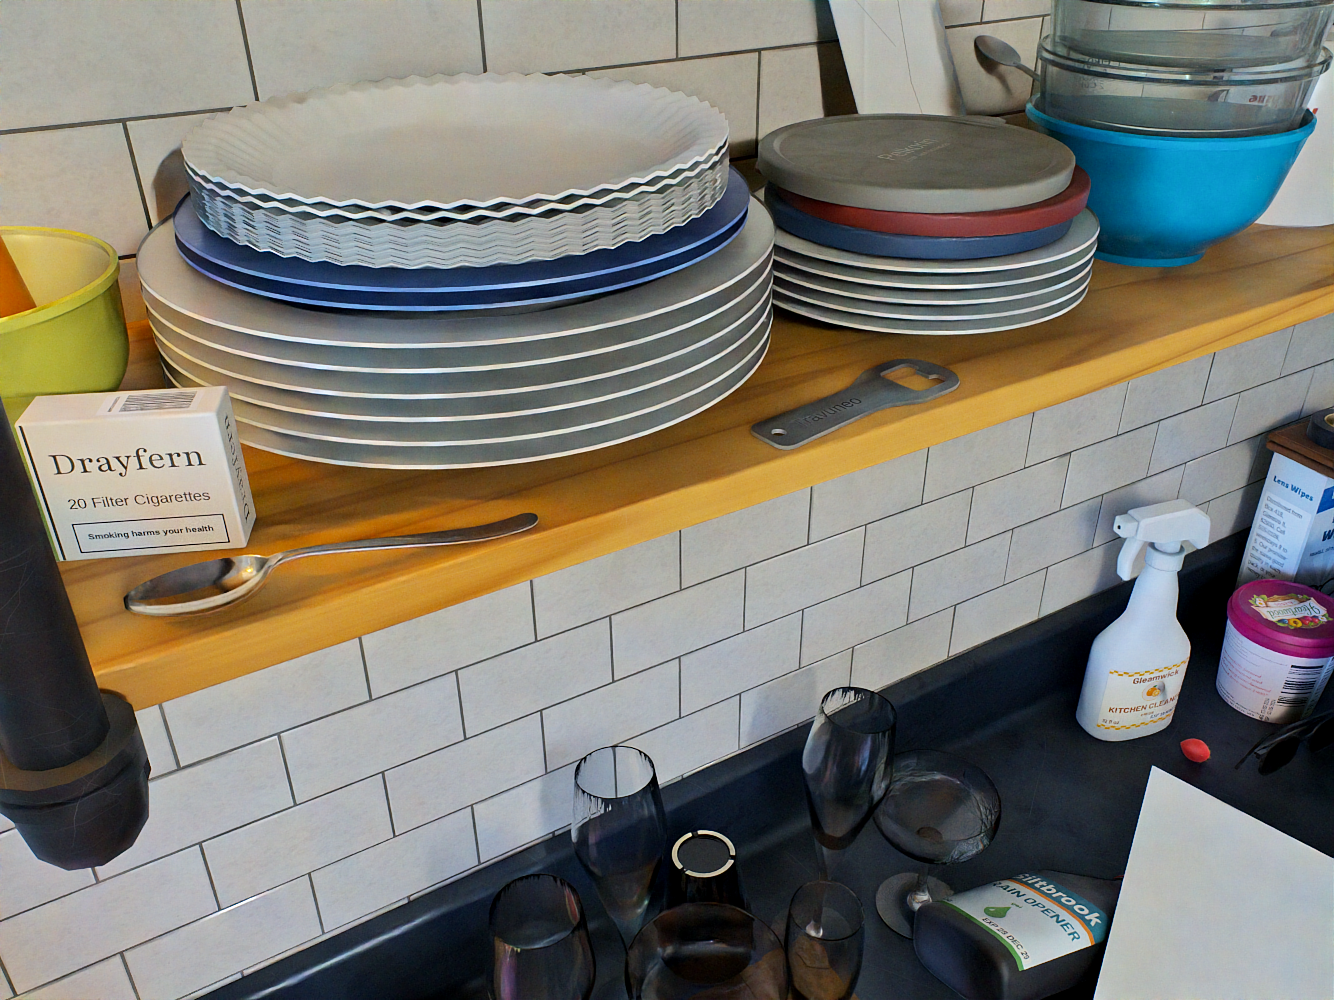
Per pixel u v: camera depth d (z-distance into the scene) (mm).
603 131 547
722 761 1021
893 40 738
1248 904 930
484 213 399
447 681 820
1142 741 1182
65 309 441
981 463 1033
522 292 419
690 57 706
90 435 383
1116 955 880
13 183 549
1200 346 590
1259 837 976
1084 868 1042
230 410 404
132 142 567
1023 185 523
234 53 573
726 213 477
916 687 1106
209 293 442
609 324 409
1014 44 837
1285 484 1225
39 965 747
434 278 413
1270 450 1297
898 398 509
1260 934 913
